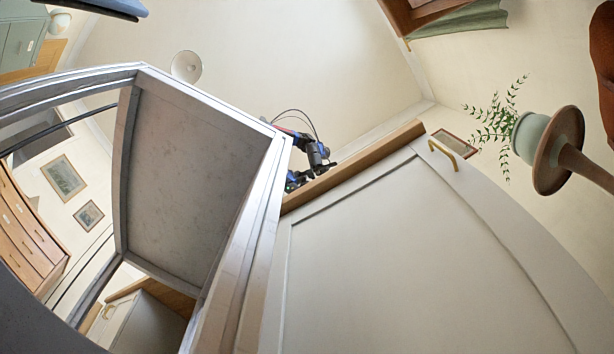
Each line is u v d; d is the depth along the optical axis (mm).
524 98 756
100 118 2062
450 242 262
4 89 95
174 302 903
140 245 632
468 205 282
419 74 1845
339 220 461
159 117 432
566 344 72
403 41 1713
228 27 1712
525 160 508
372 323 243
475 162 1098
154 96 410
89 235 1578
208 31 1719
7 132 1200
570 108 336
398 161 479
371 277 304
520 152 521
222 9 1629
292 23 1710
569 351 65
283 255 466
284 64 1883
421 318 209
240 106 2062
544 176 440
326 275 361
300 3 1623
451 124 1524
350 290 307
